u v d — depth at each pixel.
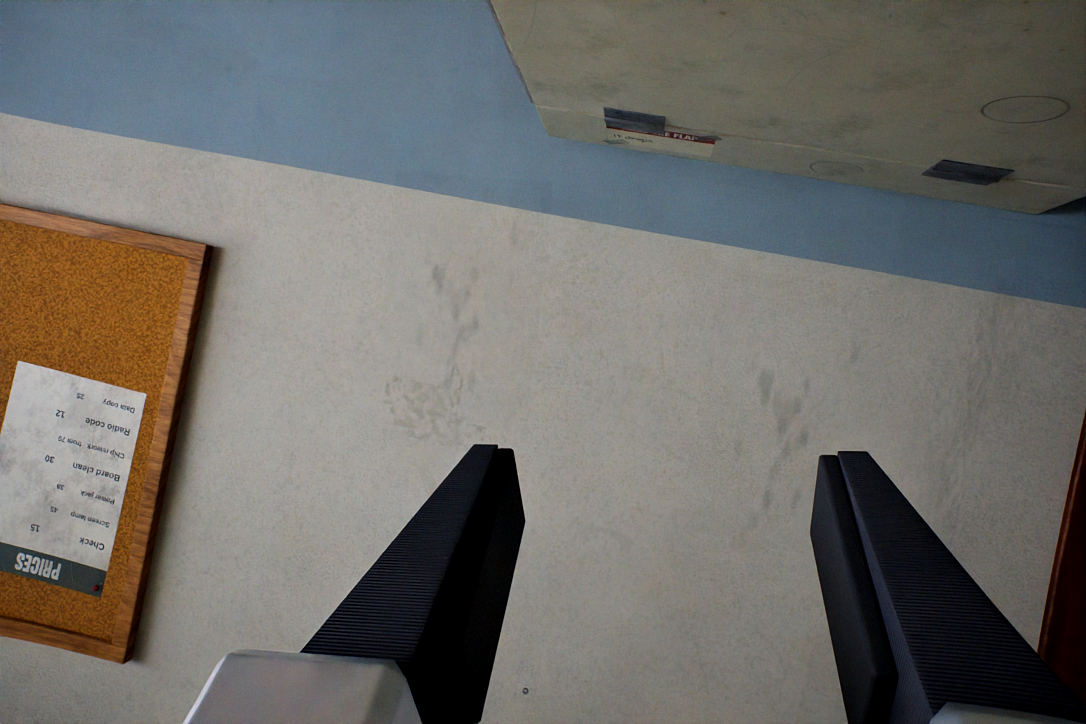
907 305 0.903
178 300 1.031
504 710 0.967
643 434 0.946
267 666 0.057
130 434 1.038
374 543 0.996
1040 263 0.882
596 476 0.954
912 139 0.722
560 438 0.962
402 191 0.998
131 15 1.060
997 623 0.059
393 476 0.994
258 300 1.025
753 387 0.928
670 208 0.946
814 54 0.585
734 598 0.927
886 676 0.060
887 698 0.062
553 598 0.960
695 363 0.938
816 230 0.920
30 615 1.056
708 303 0.937
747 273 0.931
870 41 0.546
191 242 1.021
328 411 1.008
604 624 0.950
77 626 1.045
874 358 0.908
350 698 0.054
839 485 0.078
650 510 0.944
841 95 0.653
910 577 0.064
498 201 0.979
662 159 0.948
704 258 0.939
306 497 1.011
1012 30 0.497
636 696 0.943
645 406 0.947
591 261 0.959
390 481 0.994
